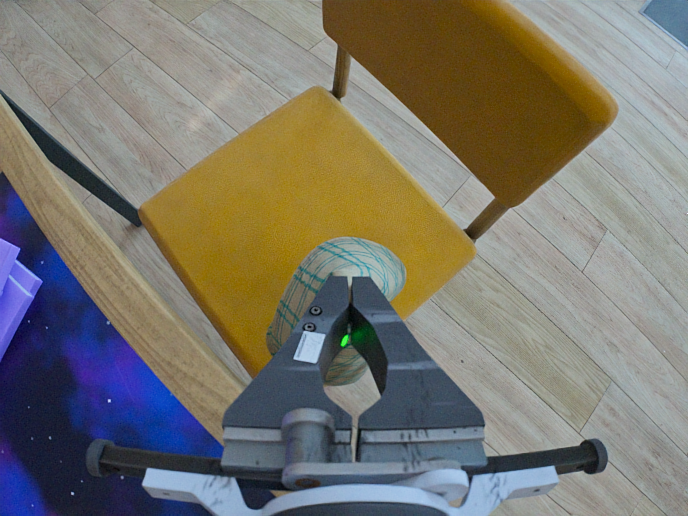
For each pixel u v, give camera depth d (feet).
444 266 1.946
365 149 2.100
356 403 3.223
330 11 1.570
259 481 0.352
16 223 0.987
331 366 1.090
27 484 0.804
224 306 1.861
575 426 3.196
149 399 0.884
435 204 2.040
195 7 4.317
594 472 0.358
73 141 3.788
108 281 0.956
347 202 2.017
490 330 3.411
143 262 3.472
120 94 3.953
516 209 3.723
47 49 4.149
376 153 2.096
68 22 4.275
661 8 4.766
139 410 0.876
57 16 4.312
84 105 3.911
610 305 3.501
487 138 1.344
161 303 0.969
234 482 0.343
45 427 0.848
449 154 3.852
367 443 0.365
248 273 1.906
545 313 3.464
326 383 1.388
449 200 3.722
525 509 2.998
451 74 1.268
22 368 0.883
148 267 3.462
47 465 0.822
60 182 1.045
